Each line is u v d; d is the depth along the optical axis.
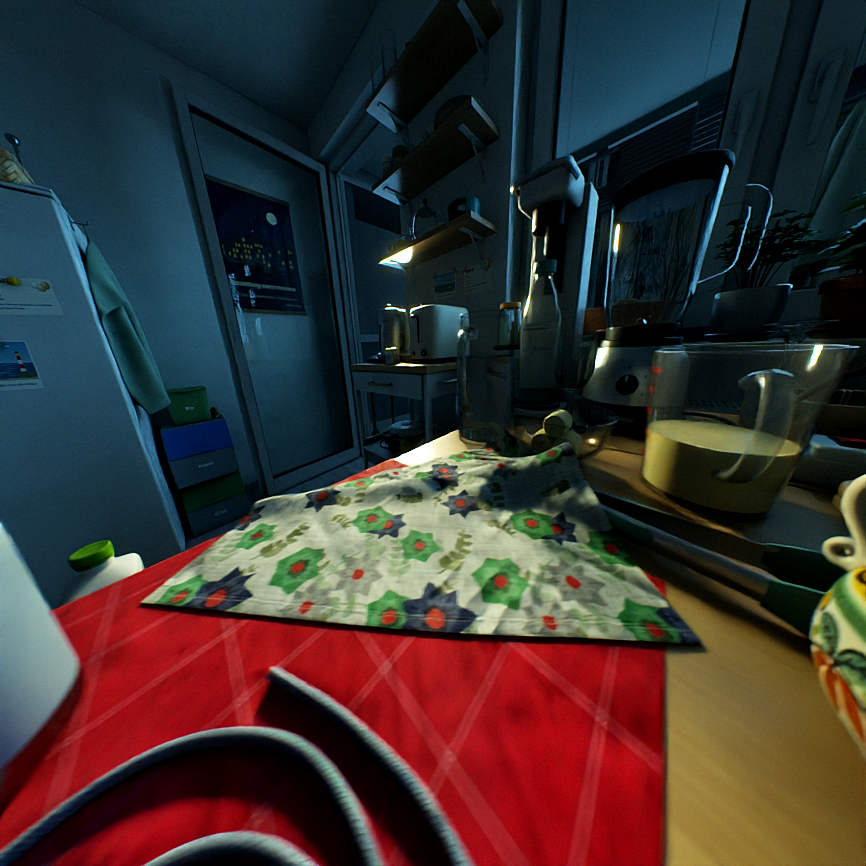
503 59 0.862
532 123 0.937
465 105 0.799
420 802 0.092
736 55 0.618
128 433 1.031
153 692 0.132
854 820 0.088
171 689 0.133
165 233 1.399
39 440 0.882
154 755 0.107
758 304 0.523
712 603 0.160
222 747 0.112
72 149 1.156
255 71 1.416
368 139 1.583
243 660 0.144
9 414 0.834
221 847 0.086
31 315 0.836
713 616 0.153
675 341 0.396
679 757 0.103
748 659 0.132
